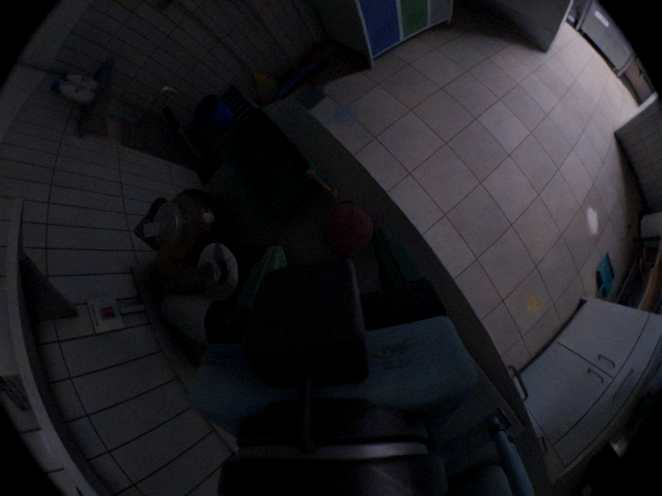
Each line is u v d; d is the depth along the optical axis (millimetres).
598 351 411
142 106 904
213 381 62
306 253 393
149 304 463
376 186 361
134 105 853
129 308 398
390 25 927
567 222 866
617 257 652
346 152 377
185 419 345
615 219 664
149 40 585
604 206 718
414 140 1187
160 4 426
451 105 1114
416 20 942
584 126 742
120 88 687
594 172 746
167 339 449
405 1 762
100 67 473
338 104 1330
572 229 850
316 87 1381
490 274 1044
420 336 66
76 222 351
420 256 338
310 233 392
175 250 345
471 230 1086
